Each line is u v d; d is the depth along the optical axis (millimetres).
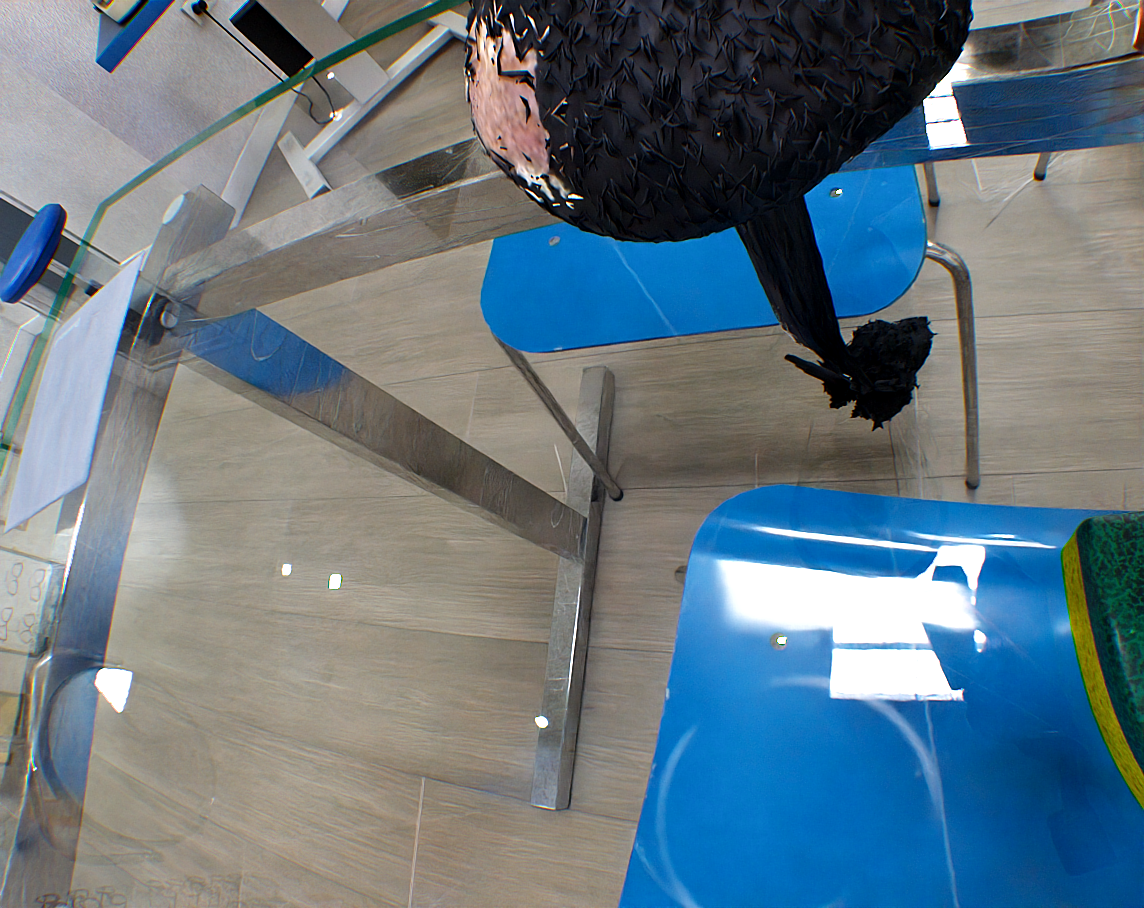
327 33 1510
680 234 68
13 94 1379
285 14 1414
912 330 147
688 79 53
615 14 51
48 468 377
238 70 1904
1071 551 117
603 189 65
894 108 54
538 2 54
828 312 127
